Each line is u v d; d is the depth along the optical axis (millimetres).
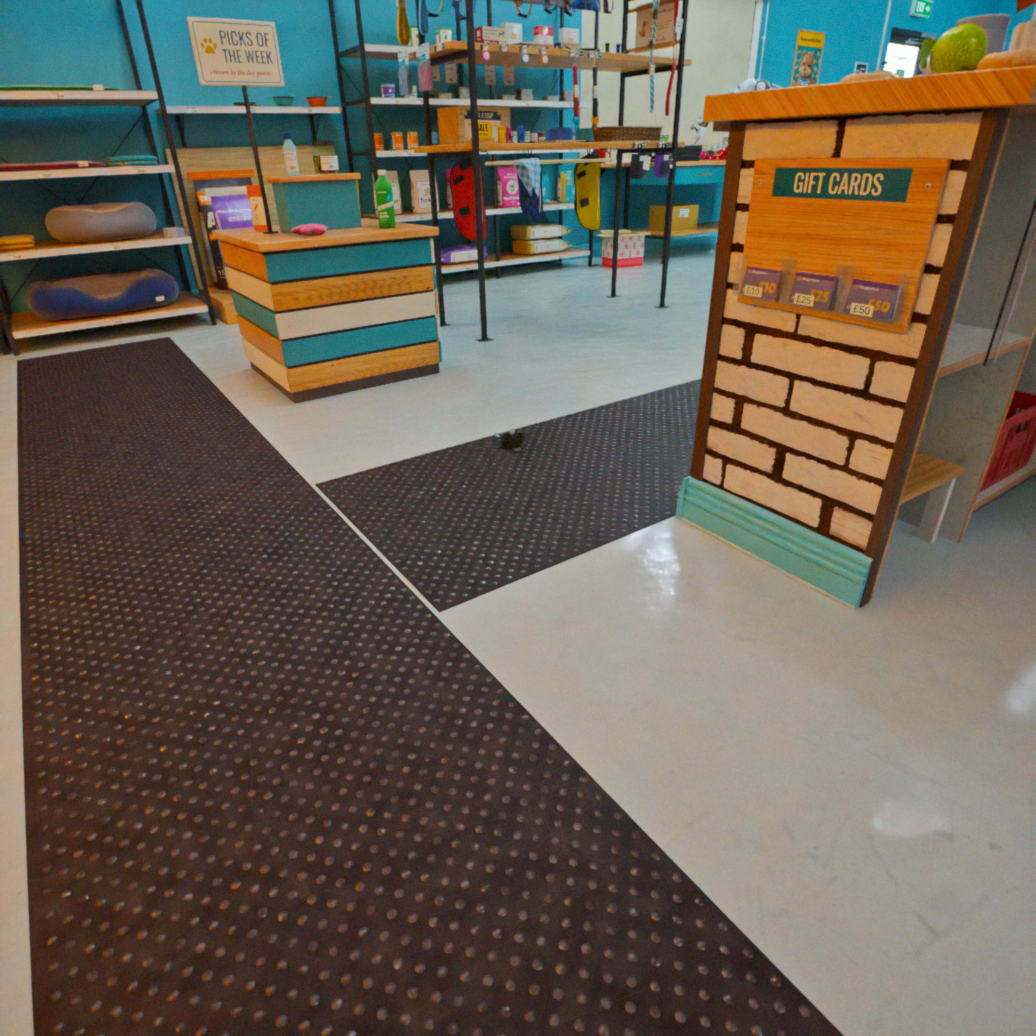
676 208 5629
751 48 6276
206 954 787
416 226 2664
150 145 3908
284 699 1165
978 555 1522
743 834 915
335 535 1671
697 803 962
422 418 2411
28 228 3736
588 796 974
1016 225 1290
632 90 5700
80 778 1020
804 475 1383
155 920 824
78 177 3774
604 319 3776
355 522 1728
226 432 2330
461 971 766
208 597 1444
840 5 6614
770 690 1159
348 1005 736
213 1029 716
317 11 4116
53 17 3442
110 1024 721
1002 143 967
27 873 881
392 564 1546
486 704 1144
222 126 4077
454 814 953
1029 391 1681
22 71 3458
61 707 1156
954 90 923
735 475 1538
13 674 1239
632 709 1129
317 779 1012
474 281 5035
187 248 4233
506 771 1018
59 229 3424
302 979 761
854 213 1124
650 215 5817
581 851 897
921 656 1225
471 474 1970
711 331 1465
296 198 2530
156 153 3901
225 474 2015
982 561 1500
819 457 1342
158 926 817
